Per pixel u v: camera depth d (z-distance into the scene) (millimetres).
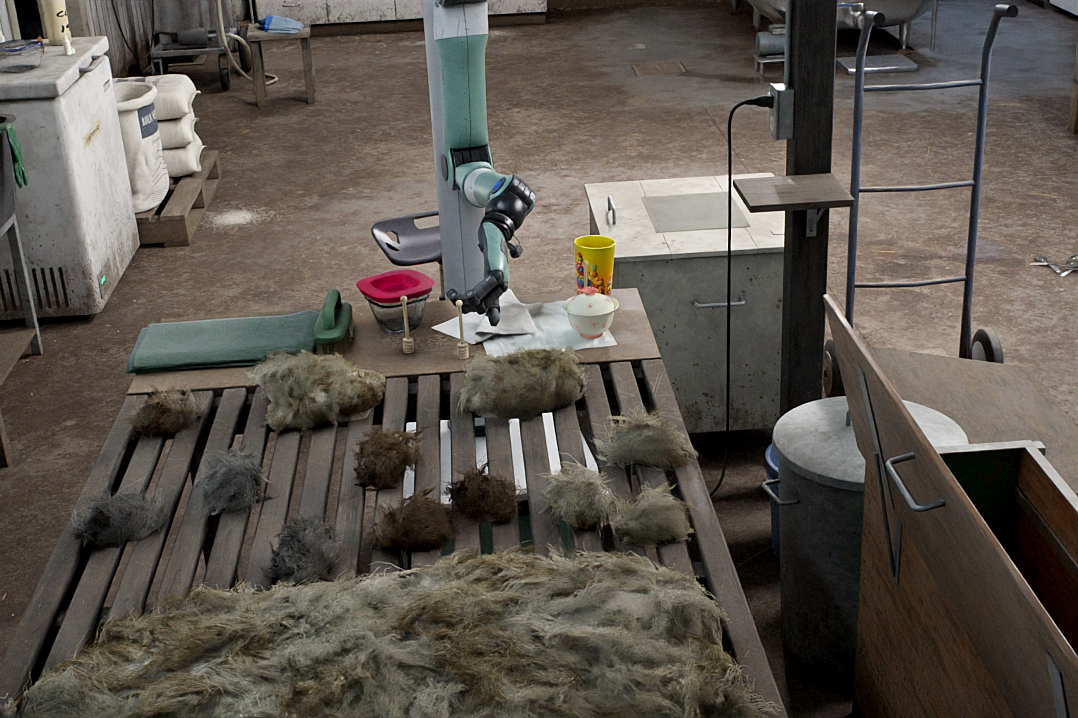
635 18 9743
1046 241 5403
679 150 6735
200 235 5865
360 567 3489
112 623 1726
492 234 2656
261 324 2722
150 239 5725
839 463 2809
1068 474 3402
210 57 9116
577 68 8411
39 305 4972
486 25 2921
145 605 1931
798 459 2849
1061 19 9153
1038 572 2636
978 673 2117
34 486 3937
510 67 8507
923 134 6821
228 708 1544
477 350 2623
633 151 6750
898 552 2483
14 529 3725
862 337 4646
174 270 5491
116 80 6261
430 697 1540
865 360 2281
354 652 1592
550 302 2826
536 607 1678
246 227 5936
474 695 1549
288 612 1691
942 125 6954
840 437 2876
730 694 1606
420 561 1967
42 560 3578
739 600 1850
